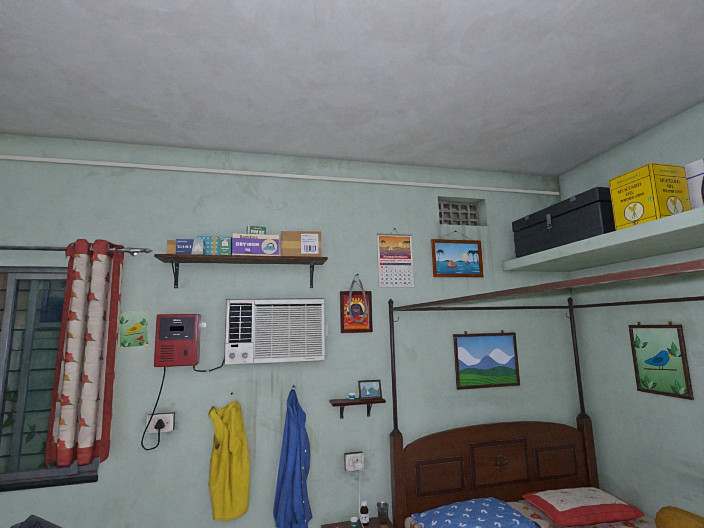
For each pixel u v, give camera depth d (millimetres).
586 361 2779
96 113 2026
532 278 2862
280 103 1975
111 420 2058
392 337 2473
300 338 2320
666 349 2214
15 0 1327
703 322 2036
